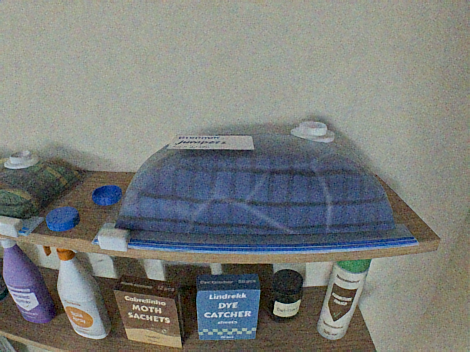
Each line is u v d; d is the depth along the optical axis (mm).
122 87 528
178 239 351
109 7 484
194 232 359
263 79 507
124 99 534
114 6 483
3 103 553
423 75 479
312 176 347
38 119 559
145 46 502
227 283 479
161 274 656
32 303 483
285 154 366
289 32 479
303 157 361
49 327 500
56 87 535
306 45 483
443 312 582
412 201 559
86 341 481
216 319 485
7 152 589
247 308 478
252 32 484
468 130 501
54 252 667
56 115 553
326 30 473
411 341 692
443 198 552
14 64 526
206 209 352
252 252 325
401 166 537
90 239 356
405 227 346
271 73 503
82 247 358
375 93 498
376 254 332
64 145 572
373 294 644
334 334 478
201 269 642
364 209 339
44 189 434
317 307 571
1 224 338
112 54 510
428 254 600
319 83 502
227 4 472
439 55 464
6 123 567
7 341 791
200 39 493
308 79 501
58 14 491
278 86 509
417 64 474
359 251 331
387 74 486
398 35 462
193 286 654
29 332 477
